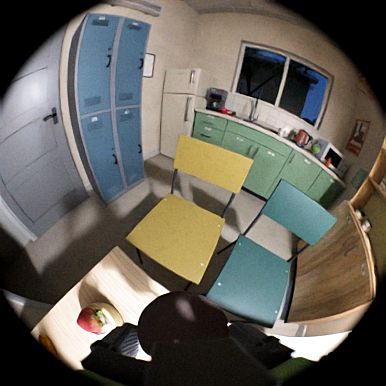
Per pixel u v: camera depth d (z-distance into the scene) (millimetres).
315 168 882
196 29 788
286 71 788
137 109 883
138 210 1175
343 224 428
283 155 1068
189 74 1041
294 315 391
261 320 280
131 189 1374
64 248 673
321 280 397
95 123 637
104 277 169
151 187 1451
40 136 406
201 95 1294
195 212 691
